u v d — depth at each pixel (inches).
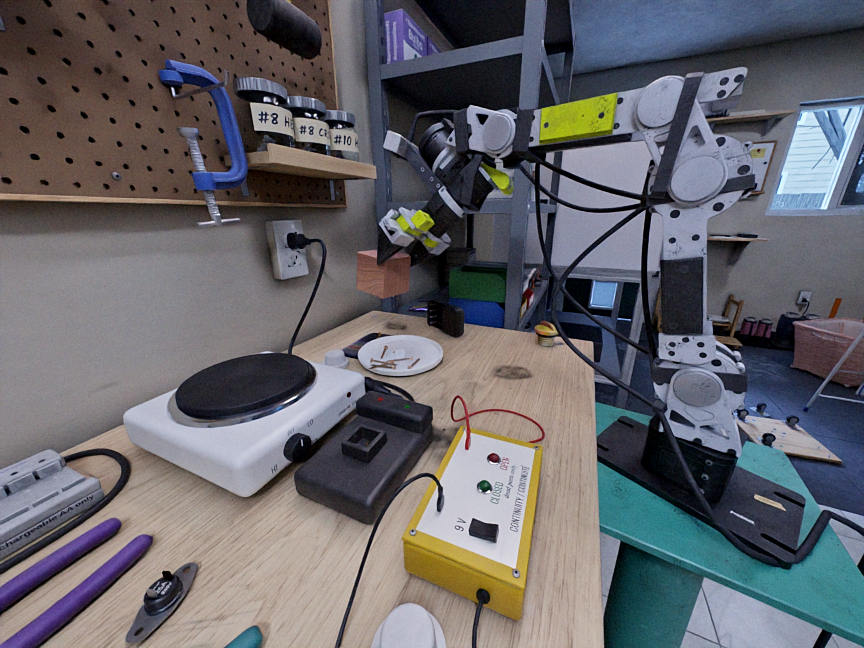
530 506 11.00
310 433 14.99
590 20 92.41
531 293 45.78
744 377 13.67
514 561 9.27
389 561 10.88
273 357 18.89
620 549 19.81
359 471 13.07
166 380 20.11
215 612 9.56
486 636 9.00
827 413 79.50
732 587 12.46
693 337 14.19
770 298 124.19
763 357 109.52
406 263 23.63
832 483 59.23
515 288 32.41
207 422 13.76
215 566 10.77
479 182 19.18
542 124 15.74
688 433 15.23
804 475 60.92
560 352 26.95
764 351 114.19
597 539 11.64
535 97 27.14
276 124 19.80
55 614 9.11
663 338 14.87
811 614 11.44
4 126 13.01
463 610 9.57
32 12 13.31
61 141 14.37
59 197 14.46
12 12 12.89
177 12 17.55
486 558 9.36
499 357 26.01
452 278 35.86
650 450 16.69
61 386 16.04
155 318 19.17
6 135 13.07
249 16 19.01
